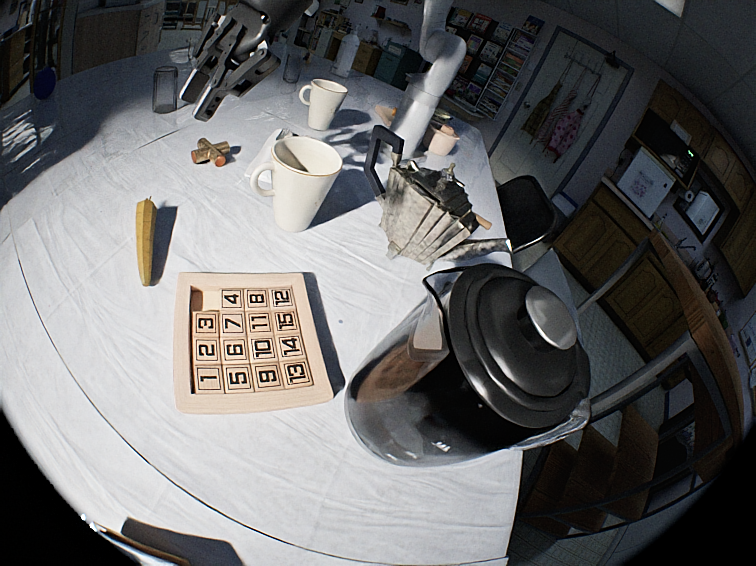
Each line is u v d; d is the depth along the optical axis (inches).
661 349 51.19
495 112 117.75
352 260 14.86
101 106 14.94
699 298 9.31
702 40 22.22
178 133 17.02
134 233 9.76
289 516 4.20
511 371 4.17
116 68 21.25
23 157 6.28
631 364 54.83
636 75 67.18
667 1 24.86
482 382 4.03
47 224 6.28
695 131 45.74
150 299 8.12
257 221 14.21
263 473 5.30
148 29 61.15
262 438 6.37
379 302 13.29
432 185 14.05
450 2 19.17
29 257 4.41
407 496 5.97
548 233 29.12
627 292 65.61
